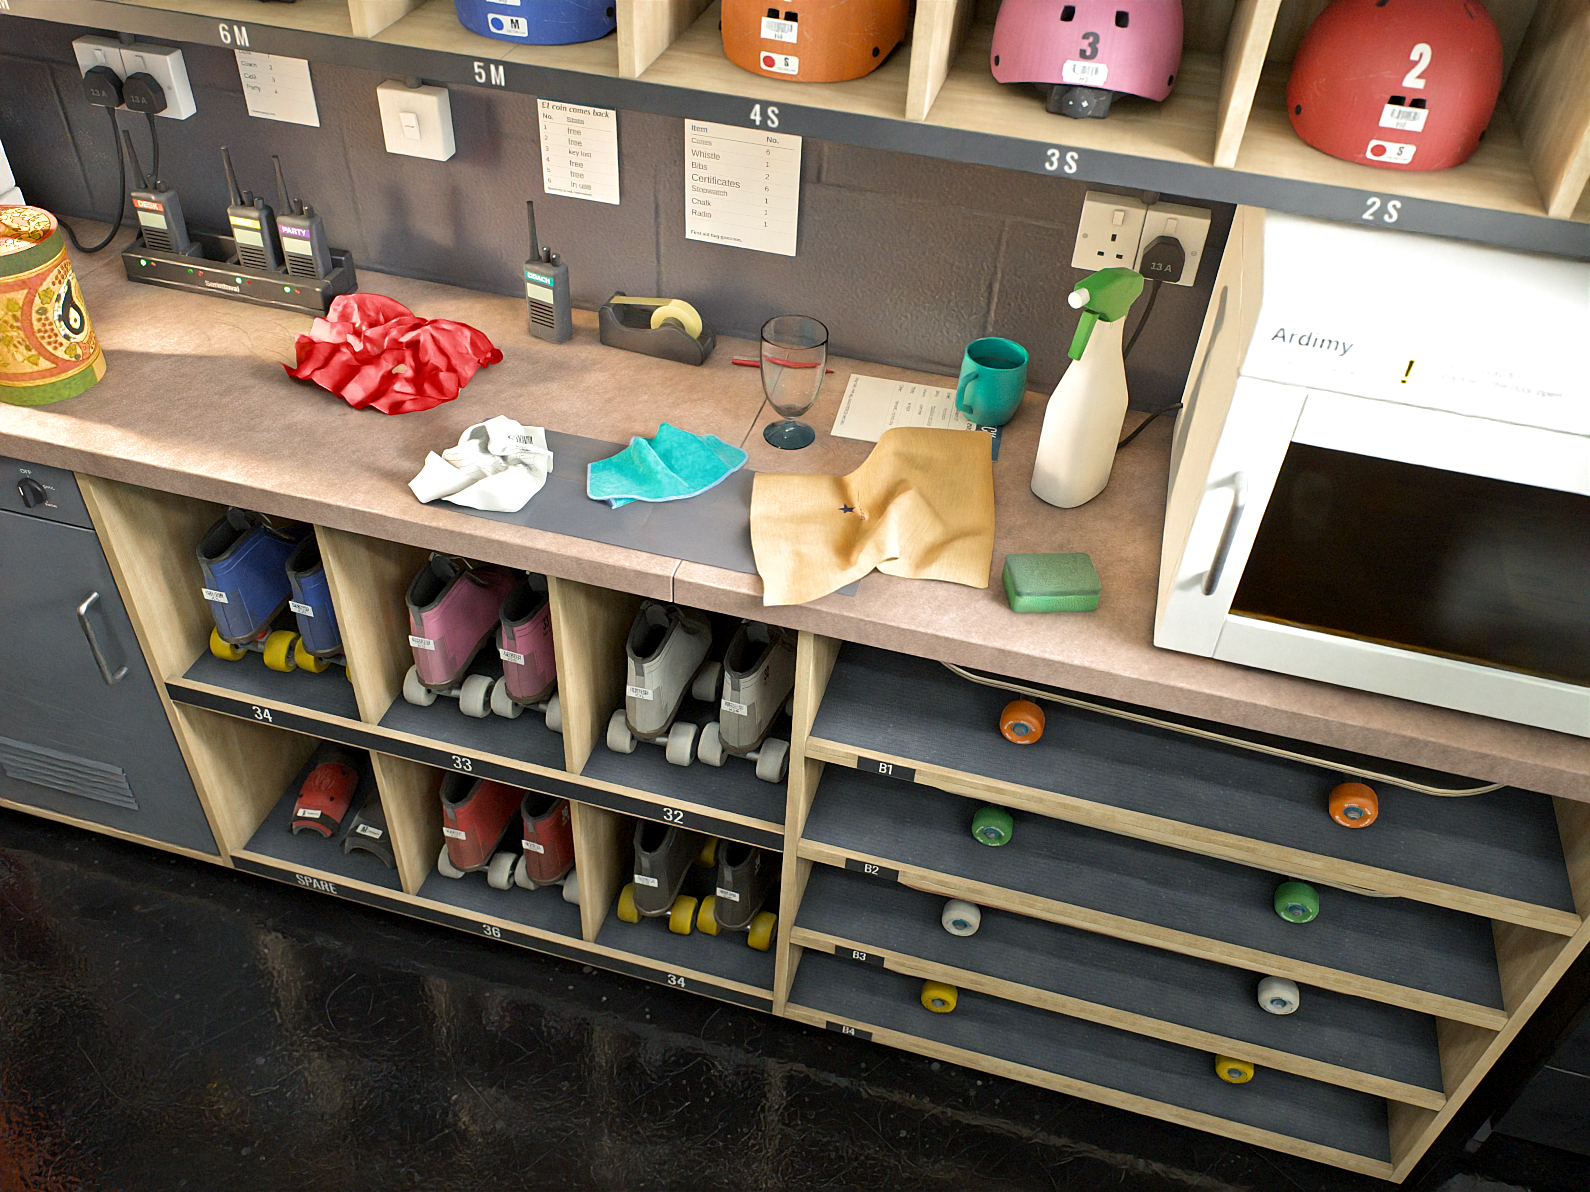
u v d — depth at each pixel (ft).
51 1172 5.986
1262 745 4.879
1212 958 5.363
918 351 5.817
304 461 5.154
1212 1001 5.891
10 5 4.667
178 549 5.979
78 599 5.860
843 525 4.920
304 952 6.892
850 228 5.530
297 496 4.998
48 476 5.378
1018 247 5.388
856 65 4.290
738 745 5.642
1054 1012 6.535
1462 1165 6.317
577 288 6.078
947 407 5.643
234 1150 6.099
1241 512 3.950
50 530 5.600
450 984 6.791
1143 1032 5.806
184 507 5.957
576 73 4.272
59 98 6.166
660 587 4.795
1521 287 3.770
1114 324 4.720
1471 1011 5.154
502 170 5.790
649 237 5.809
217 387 5.509
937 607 4.684
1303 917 5.405
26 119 6.292
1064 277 5.418
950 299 5.616
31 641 6.168
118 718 6.391
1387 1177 6.018
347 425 5.348
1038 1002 5.871
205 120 6.031
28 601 5.971
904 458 5.021
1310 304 3.637
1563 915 4.725
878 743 5.227
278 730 7.145
